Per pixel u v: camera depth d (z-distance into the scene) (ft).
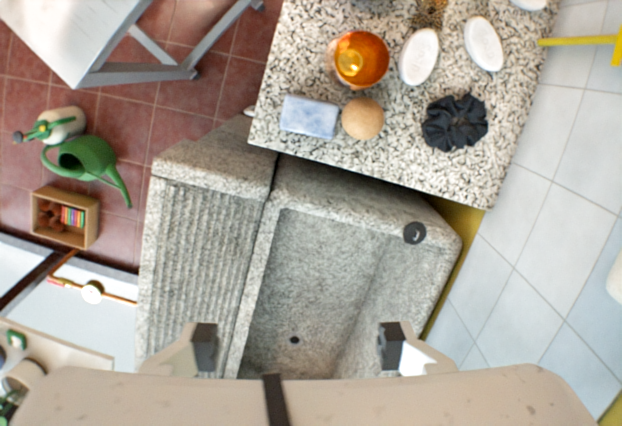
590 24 1.484
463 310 2.239
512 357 1.664
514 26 1.801
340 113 1.996
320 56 1.889
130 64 2.658
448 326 2.362
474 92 1.944
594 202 1.371
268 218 2.873
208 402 0.384
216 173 2.219
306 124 1.895
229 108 4.789
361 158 2.083
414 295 2.721
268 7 4.336
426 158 2.081
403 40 1.854
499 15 1.783
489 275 2.063
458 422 0.349
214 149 2.707
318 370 4.238
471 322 2.115
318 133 1.911
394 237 3.449
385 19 1.816
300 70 1.915
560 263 1.512
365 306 3.754
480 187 2.140
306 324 4.001
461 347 2.140
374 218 2.316
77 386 0.388
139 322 2.594
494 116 1.989
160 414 0.364
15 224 5.351
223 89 4.701
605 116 1.362
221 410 0.375
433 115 1.949
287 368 4.225
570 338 1.331
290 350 4.128
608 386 1.061
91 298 4.573
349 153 2.074
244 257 2.939
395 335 0.540
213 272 2.790
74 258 5.396
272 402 0.375
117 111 4.771
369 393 0.397
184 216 2.432
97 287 4.545
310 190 2.377
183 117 4.821
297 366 4.214
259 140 2.047
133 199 5.218
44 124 3.939
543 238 1.670
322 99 1.970
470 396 0.380
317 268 3.761
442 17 1.803
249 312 3.172
